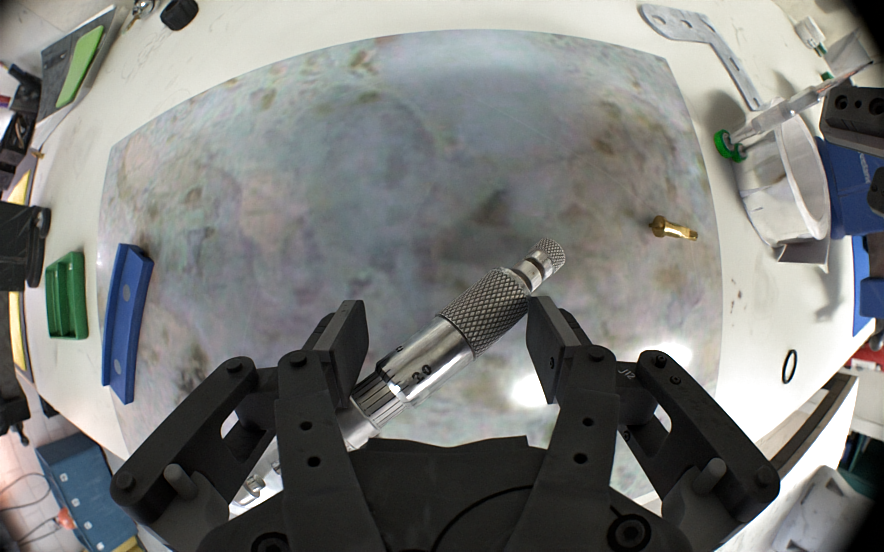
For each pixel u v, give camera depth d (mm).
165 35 175
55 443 833
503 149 145
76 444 995
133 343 152
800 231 88
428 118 149
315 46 157
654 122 140
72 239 174
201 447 50
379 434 144
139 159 165
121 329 147
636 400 67
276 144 154
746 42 132
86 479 876
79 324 154
